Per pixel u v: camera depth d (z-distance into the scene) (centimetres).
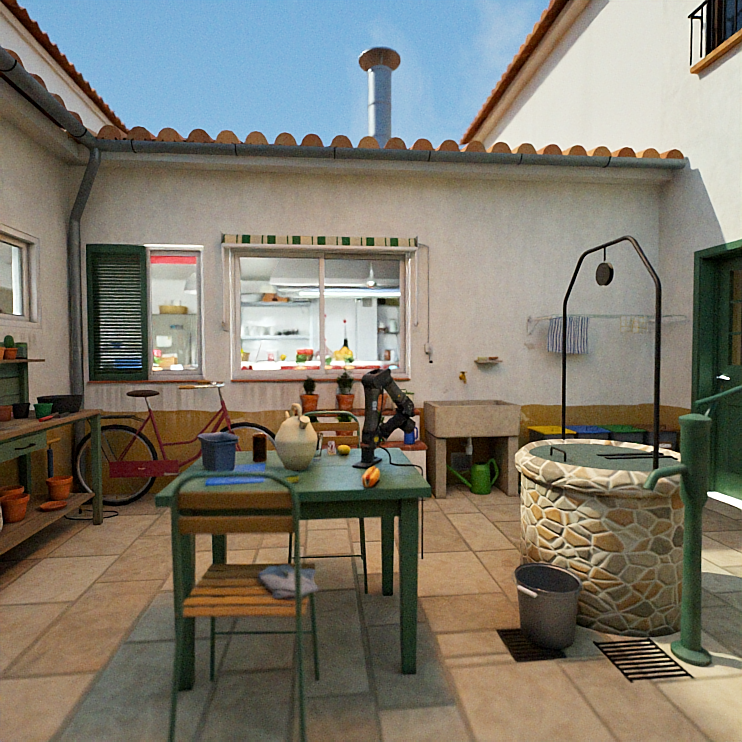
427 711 162.6
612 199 452.7
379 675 180.7
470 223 439.4
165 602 234.5
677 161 412.4
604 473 205.4
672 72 439.1
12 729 155.5
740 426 388.4
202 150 374.2
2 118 319.6
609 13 533.8
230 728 155.6
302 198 423.4
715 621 216.2
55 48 681.7
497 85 777.6
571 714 160.9
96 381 407.8
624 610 204.8
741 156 368.0
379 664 187.1
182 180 412.3
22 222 339.8
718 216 390.0
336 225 427.3
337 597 239.1
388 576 239.4
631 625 204.4
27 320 354.5
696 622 188.1
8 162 325.4
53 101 305.7
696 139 411.7
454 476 445.9
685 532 190.2
